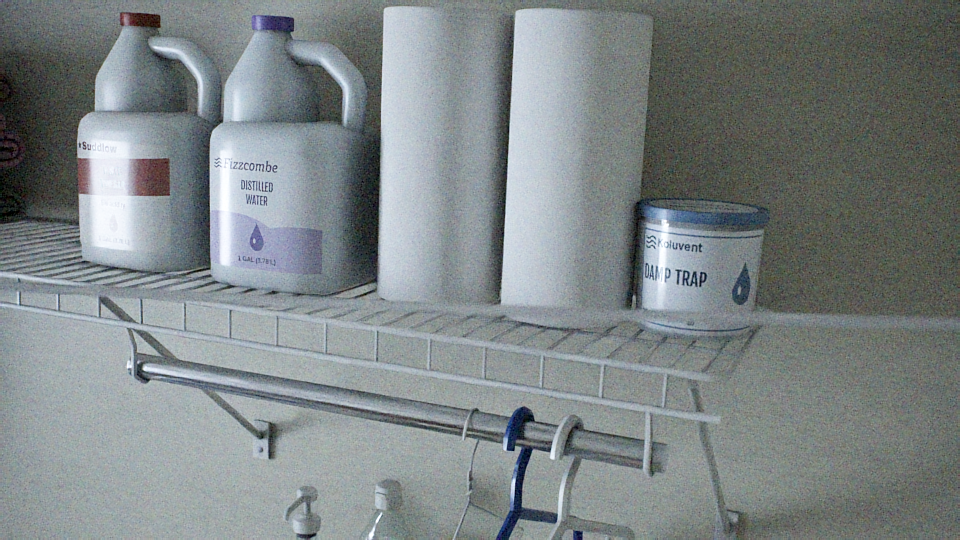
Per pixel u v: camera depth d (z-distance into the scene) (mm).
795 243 1070
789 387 1097
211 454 1403
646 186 1119
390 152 1000
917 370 1046
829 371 1079
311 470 1345
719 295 912
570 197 922
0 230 1339
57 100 1401
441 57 958
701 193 1098
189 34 1305
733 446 1130
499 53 983
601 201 926
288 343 1326
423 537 1298
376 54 1212
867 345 1060
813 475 1103
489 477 1249
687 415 829
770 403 1107
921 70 999
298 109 1058
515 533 1249
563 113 910
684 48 1079
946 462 1050
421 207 988
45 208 1441
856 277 1053
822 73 1033
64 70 1388
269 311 966
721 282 910
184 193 1098
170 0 1307
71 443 1496
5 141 1350
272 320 1329
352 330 1287
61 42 1382
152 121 1080
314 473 1344
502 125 1007
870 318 561
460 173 983
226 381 1017
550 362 1195
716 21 1063
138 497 1465
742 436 1125
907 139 1014
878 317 560
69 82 1388
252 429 1331
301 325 1314
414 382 1266
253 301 639
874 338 1056
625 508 1190
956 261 1016
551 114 914
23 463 1538
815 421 1093
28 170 1441
